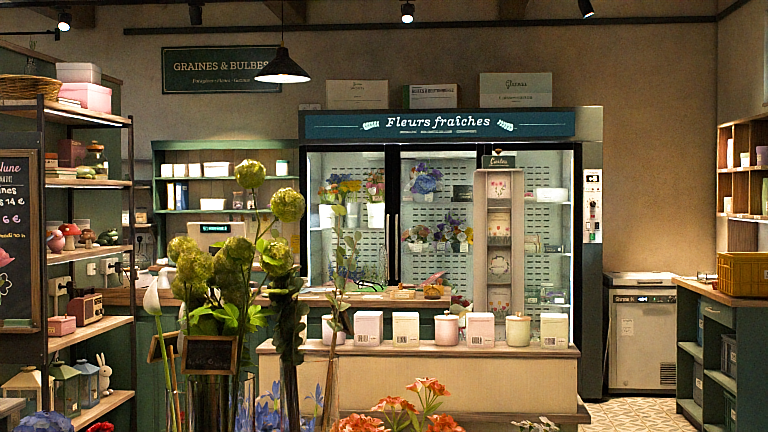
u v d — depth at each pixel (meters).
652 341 6.036
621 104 6.567
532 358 2.599
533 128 5.847
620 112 6.569
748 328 4.361
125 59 6.907
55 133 4.238
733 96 6.110
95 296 4.068
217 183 6.837
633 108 6.559
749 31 5.771
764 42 5.489
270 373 2.673
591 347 5.858
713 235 6.535
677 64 6.520
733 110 6.110
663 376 6.036
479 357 2.613
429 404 2.387
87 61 6.936
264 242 1.795
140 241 6.875
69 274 4.338
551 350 2.606
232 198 6.830
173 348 2.138
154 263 6.866
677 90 6.526
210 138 6.864
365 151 5.957
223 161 6.827
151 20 6.878
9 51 3.806
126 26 6.898
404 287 4.775
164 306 4.365
